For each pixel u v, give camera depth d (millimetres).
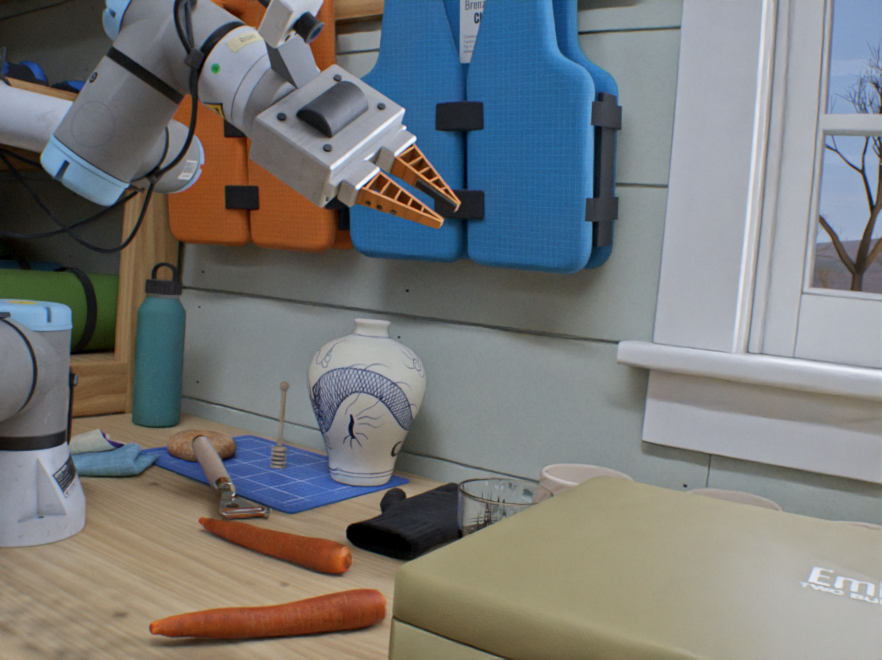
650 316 904
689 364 829
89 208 1479
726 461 858
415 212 504
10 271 1157
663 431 880
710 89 844
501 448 1009
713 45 841
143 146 542
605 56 928
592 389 943
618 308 924
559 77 823
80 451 913
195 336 1314
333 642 549
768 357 831
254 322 1239
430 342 1065
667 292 875
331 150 492
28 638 495
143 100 523
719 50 838
